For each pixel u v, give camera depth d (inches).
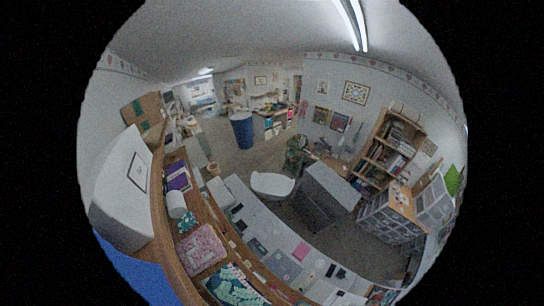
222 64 84.16
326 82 49.77
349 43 22.11
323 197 36.13
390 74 23.62
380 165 39.14
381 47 13.78
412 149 23.11
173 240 9.63
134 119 10.10
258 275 13.43
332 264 22.16
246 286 6.04
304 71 55.31
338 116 53.92
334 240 47.48
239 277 6.92
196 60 44.04
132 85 11.15
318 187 37.15
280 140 132.22
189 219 12.17
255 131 134.98
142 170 4.92
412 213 20.62
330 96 53.07
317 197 39.56
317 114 63.34
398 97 25.78
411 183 30.77
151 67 21.18
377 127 33.73
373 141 41.35
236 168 96.83
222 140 134.72
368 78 33.04
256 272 13.95
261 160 105.11
